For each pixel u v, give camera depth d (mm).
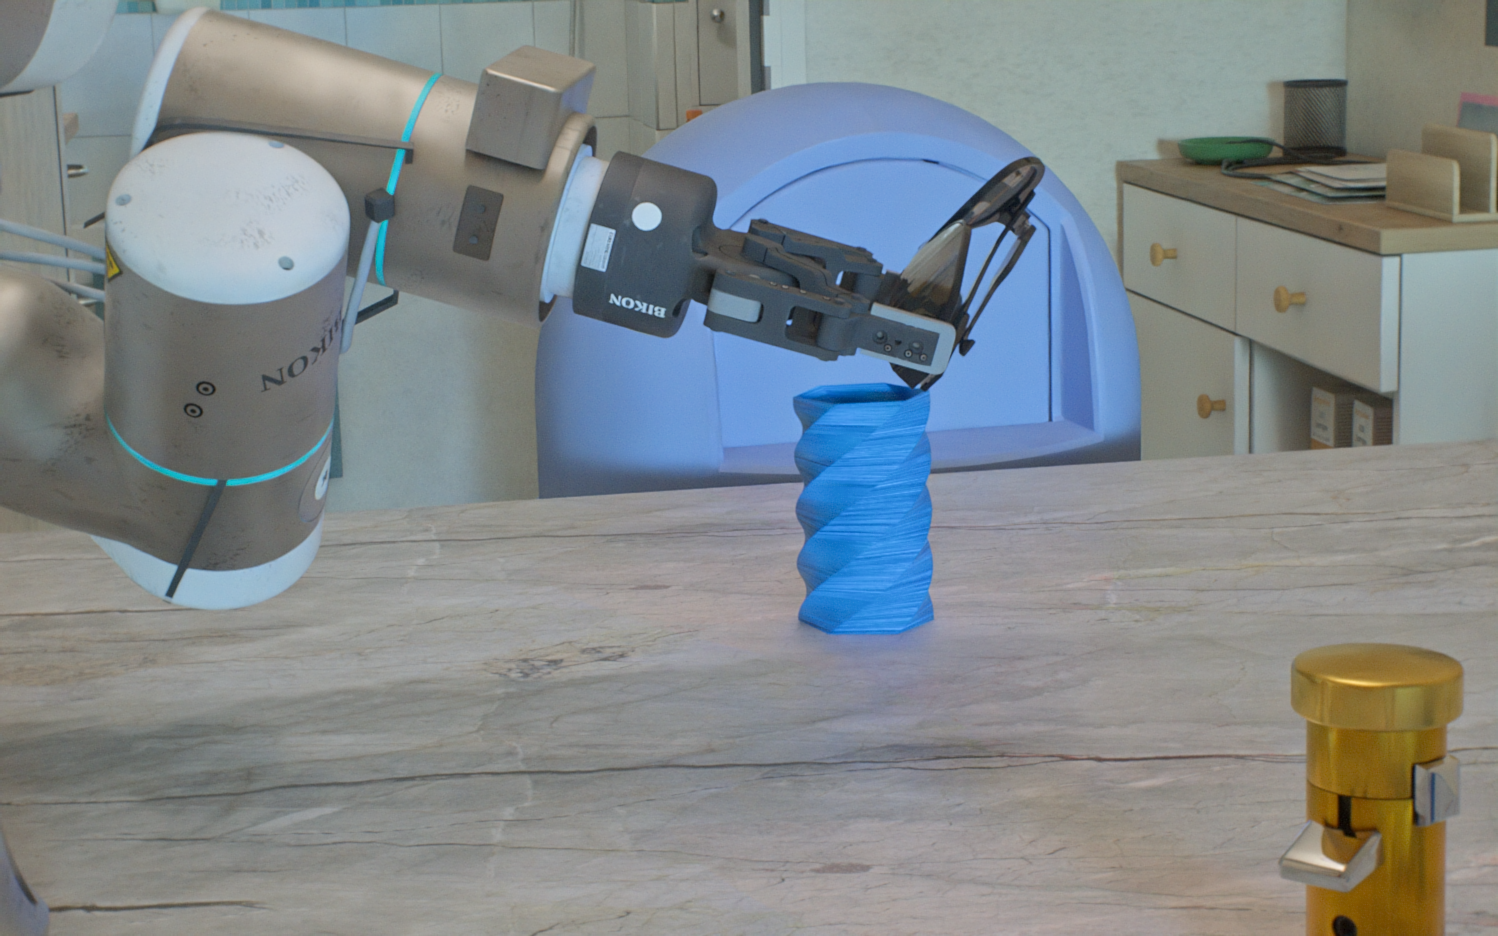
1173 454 3687
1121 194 3872
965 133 2071
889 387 1515
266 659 1463
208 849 1166
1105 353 2055
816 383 2054
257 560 1287
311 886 1118
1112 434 2064
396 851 1156
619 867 1128
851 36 3776
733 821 1181
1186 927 1046
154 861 1154
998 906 1073
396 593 1598
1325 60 3884
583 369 2049
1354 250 3043
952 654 1433
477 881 1117
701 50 5837
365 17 6143
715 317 1216
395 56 6167
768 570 1626
